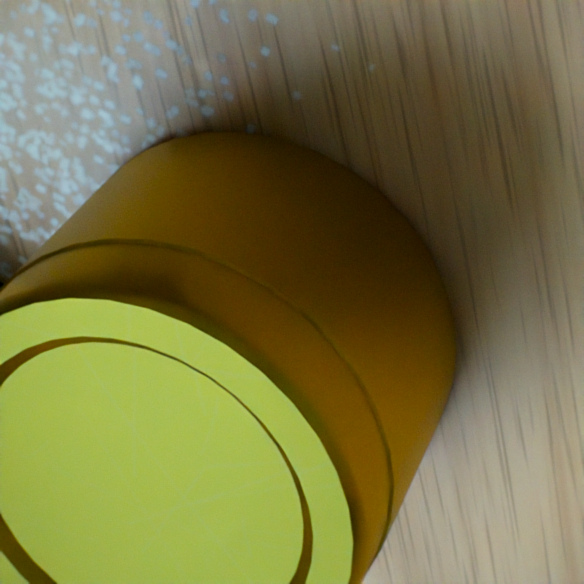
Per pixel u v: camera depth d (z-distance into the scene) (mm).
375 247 334
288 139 354
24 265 323
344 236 328
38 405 314
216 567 318
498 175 341
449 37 330
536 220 343
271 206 324
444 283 358
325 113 348
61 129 372
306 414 290
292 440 293
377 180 351
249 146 346
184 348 291
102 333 296
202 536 316
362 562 305
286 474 301
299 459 295
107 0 352
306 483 297
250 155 342
